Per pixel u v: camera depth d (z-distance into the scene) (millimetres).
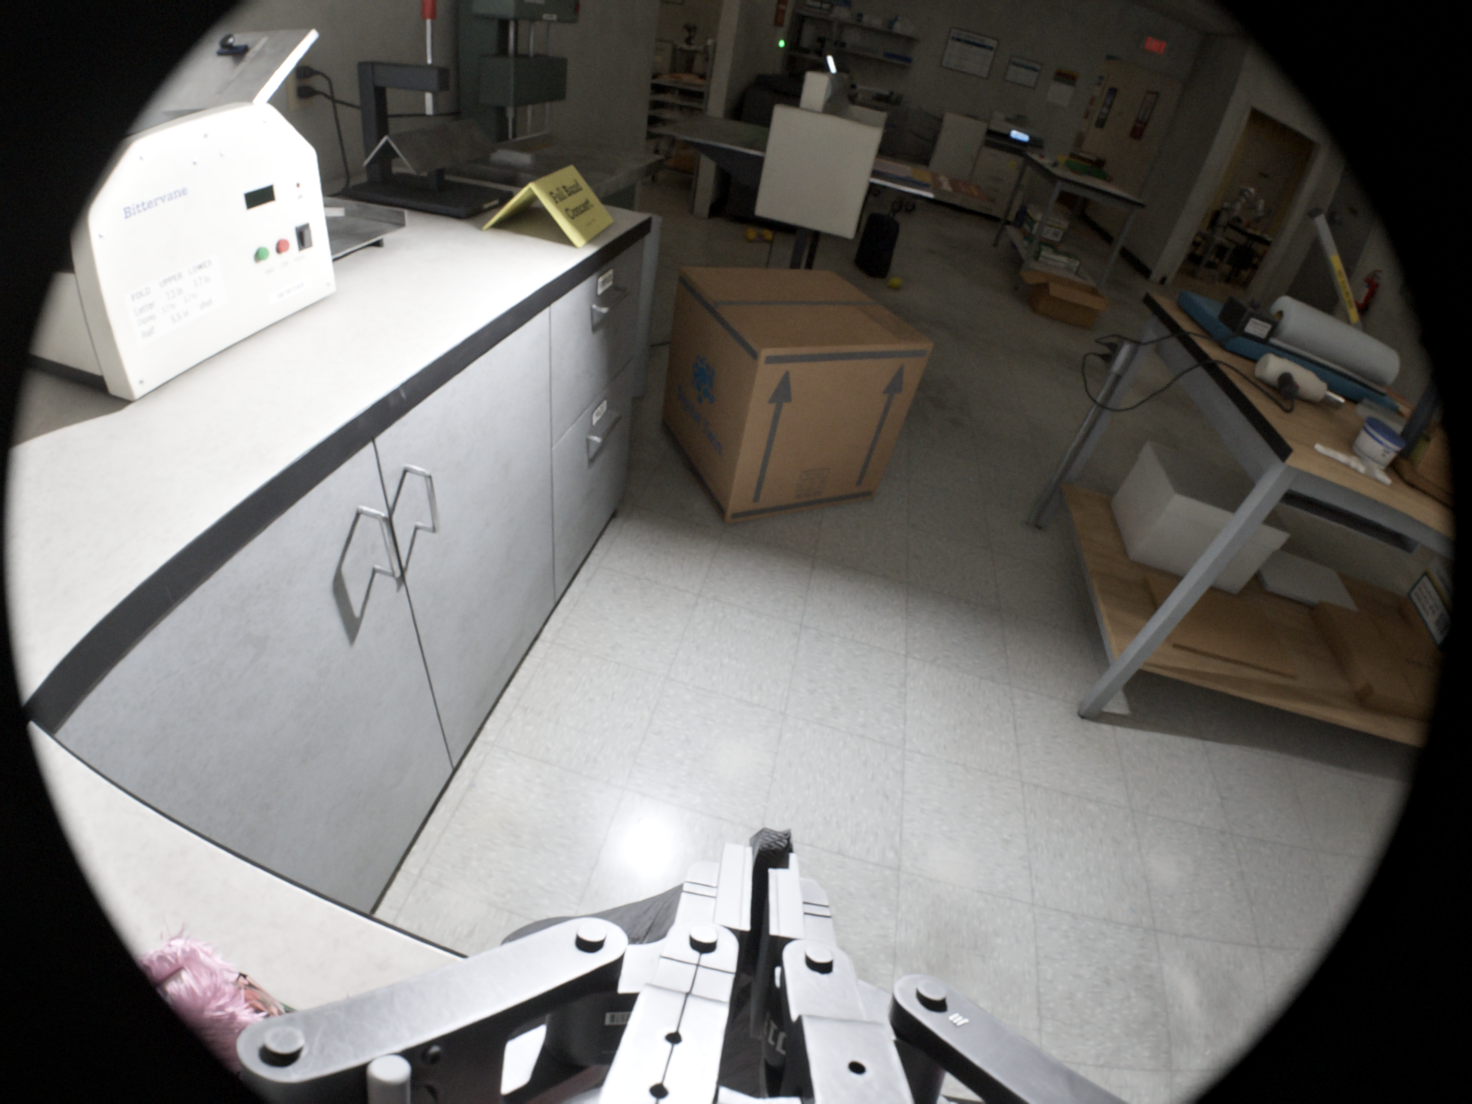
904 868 1291
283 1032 62
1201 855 1400
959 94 7029
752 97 4308
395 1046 67
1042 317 4487
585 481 1522
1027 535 2303
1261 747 1693
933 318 3975
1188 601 1369
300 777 721
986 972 1148
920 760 1501
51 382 606
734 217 4886
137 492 509
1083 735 1635
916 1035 89
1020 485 2570
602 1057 92
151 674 477
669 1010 78
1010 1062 80
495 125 1622
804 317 1889
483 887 1126
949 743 1552
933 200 7464
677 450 2329
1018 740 1591
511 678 1481
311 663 698
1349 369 1443
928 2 6508
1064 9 6193
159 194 540
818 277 2216
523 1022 81
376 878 975
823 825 1338
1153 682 1830
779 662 1656
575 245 1152
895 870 1285
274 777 672
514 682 1475
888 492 2358
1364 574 2597
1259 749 1686
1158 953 1206
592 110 2446
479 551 1065
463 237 1116
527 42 1850
